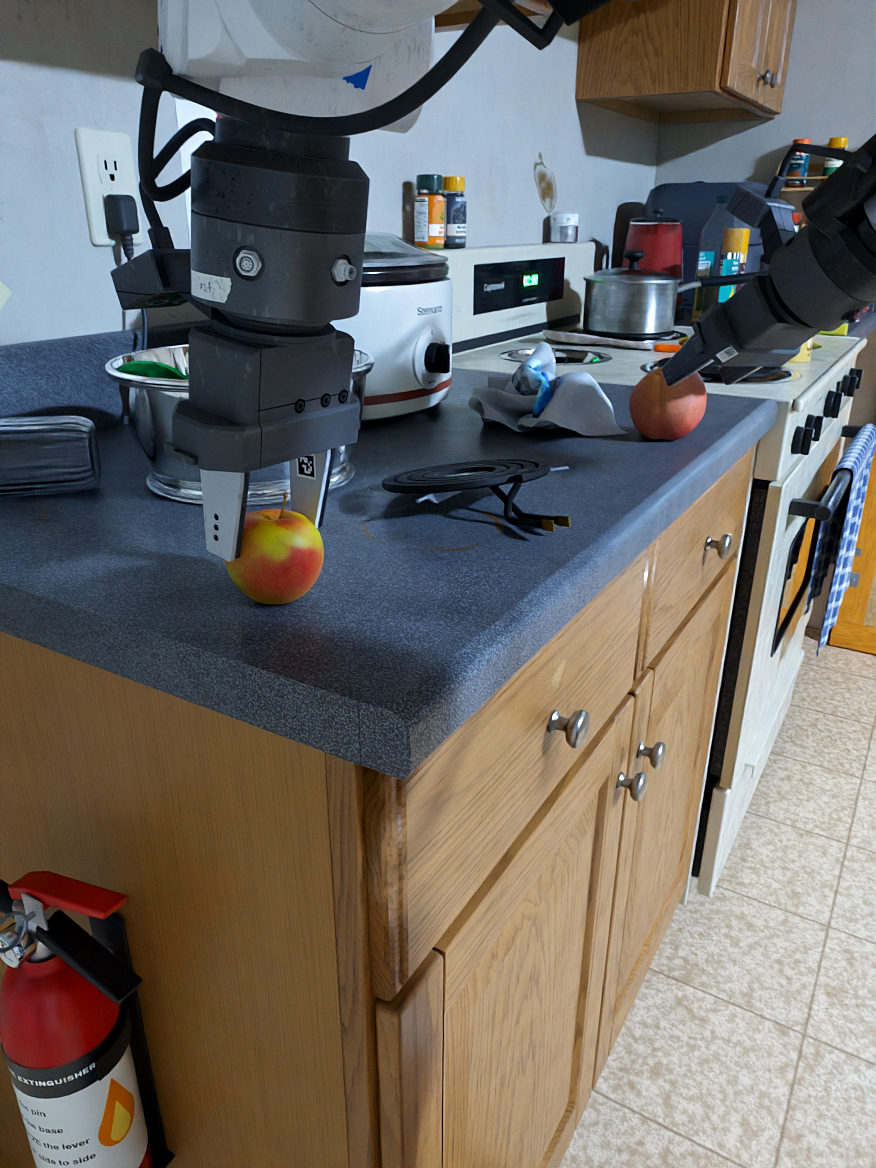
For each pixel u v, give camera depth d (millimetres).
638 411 889
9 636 570
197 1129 684
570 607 572
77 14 847
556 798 694
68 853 634
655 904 1203
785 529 1266
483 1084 680
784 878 1591
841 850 1662
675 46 1707
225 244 403
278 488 709
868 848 1668
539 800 650
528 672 572
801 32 2090
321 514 536
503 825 592
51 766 602
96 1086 606
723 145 2259
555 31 229
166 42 337
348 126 327
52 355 878
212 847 532
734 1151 1124
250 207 392
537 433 942
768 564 1208
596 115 1953
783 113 2166
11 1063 587
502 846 599
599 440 913
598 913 901
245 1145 650
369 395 928
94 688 539
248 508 695
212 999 598
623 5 1730
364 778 447
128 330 965
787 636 1617
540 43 229
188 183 447
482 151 1558
